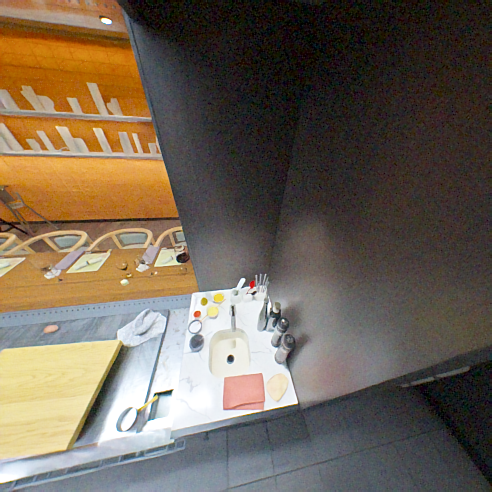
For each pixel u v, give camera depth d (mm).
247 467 1015
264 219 796
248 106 507
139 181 2810
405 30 226
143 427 689
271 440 1106
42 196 2736
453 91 183
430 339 218
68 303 1001
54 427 589
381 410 1251
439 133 197
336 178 381
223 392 682
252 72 460
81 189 2753
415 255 229
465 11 171
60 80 1953
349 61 324
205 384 721
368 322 315
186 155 568
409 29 221
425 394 1327
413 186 227
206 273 991
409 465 1052
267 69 461
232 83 468
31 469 576
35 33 1724
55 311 990
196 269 954
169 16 380
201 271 972
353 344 357
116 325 981
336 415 1218
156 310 1067
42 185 2630
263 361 802
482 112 164
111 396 735
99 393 741
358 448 1098
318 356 508
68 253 1409
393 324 266
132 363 836
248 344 904
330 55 377
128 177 2747
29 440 563
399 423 1201
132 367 823
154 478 968
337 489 970
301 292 603
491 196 161
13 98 1992
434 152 202
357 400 1290
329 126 395
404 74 230
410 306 239
